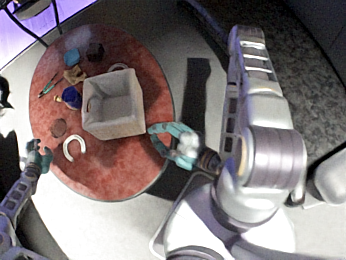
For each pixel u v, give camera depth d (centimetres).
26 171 86.8
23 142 180.8
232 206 62.5
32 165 92.2
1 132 182.5
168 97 140.6
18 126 185.6
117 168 125.7
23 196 72.9
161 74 145.6
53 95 138.9
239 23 172.7
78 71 143.2
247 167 52.5
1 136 181.2
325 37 155.5
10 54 212.4
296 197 134.0
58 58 148.5
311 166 140.5
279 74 158.8
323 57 165.4
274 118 59.2
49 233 157.2
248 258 33.6
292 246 68.0
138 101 126.6
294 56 164.6
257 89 64.2
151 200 172.0
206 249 65.4
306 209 173.5
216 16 174.4
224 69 210.3
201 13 180.5
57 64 146.8
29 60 210.1
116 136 128.4
